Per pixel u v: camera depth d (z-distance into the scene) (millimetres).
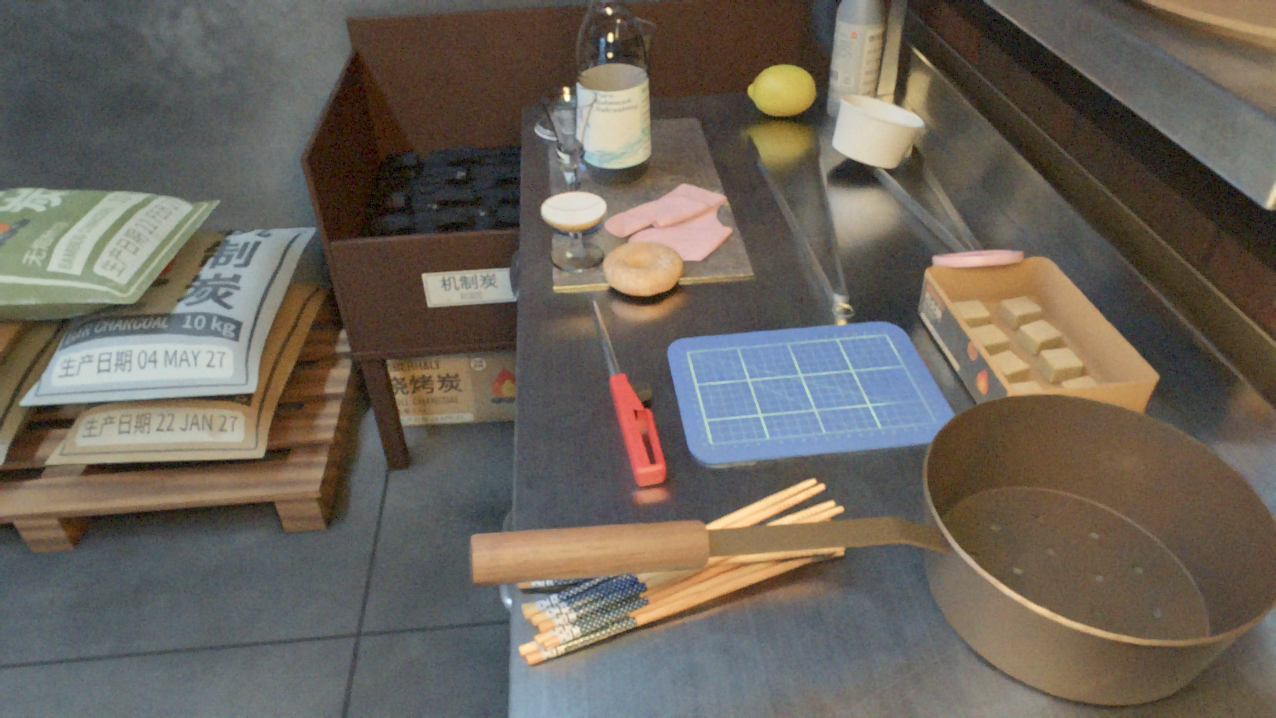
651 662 616
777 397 828
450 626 1581
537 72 1947
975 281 920
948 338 860
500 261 1605
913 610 644
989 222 1079
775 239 1061
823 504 682
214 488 1715
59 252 1596
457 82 1945
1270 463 694
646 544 531
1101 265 898
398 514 1797
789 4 1907
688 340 902
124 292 1585
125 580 1680
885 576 668
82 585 1673
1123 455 689
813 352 881
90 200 1745
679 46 1940
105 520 1802
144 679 1515
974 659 611
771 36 1944
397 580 1666
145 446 1691
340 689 1490
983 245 1038
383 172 1939
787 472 756
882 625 634
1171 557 672
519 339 916
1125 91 378
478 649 1542
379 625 1588
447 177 1876
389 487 1857
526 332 925
